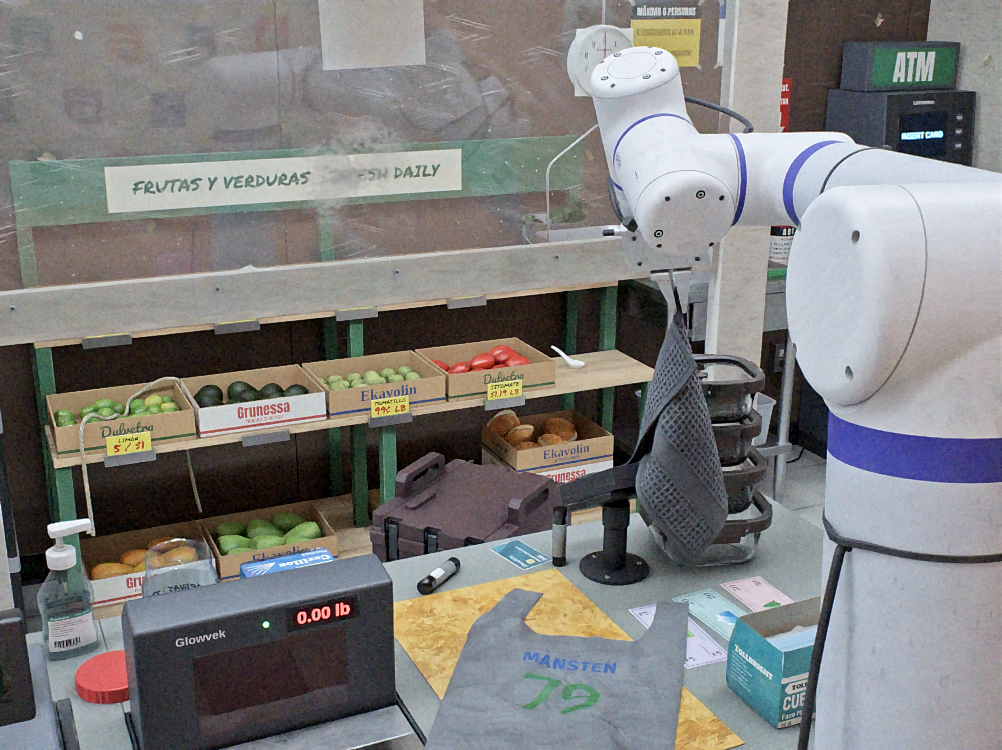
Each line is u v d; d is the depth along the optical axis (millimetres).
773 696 1329
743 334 1895
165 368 3642
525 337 4149
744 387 1625
